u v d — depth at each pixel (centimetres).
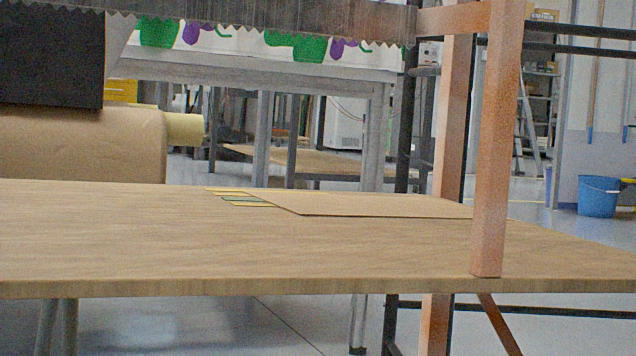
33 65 132.7
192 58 218.0
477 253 72.1
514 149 987.0
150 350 232.5
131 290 61.3
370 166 239.2
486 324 288.7
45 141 132.1
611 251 92.1
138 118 139.4
